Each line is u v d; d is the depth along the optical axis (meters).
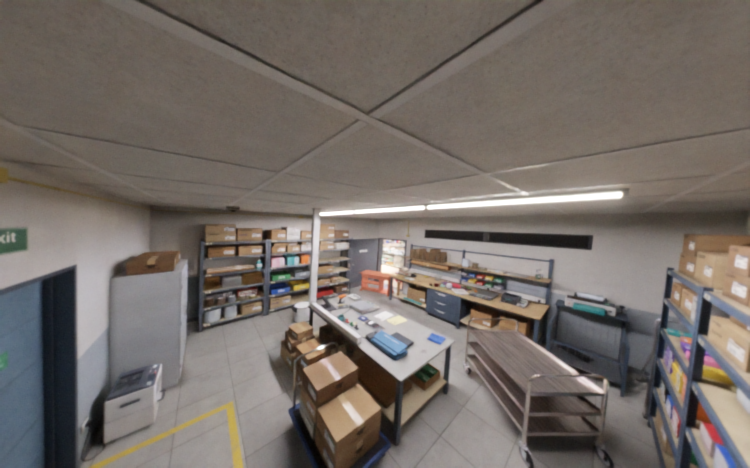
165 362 1.931
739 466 0.694
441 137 0.482
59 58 0.271
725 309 0.859
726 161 0.598
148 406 1.571
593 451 1.484
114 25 0.223
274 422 1.645
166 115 0.410
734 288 0.918
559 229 2.824
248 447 1.457
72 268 1.188
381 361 1.632
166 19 0.212
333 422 1.301
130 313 1.763
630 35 0.221
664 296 1.634
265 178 0.967
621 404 1.892
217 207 2.959
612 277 2.452
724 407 0.912
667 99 0.325
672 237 2.143
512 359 1.811
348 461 1.249
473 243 3.720
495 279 3.264
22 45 0.251
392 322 2.294
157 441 1.483
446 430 1.612
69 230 1.166
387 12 0.203
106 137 0.527
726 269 1.068
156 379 1.653
